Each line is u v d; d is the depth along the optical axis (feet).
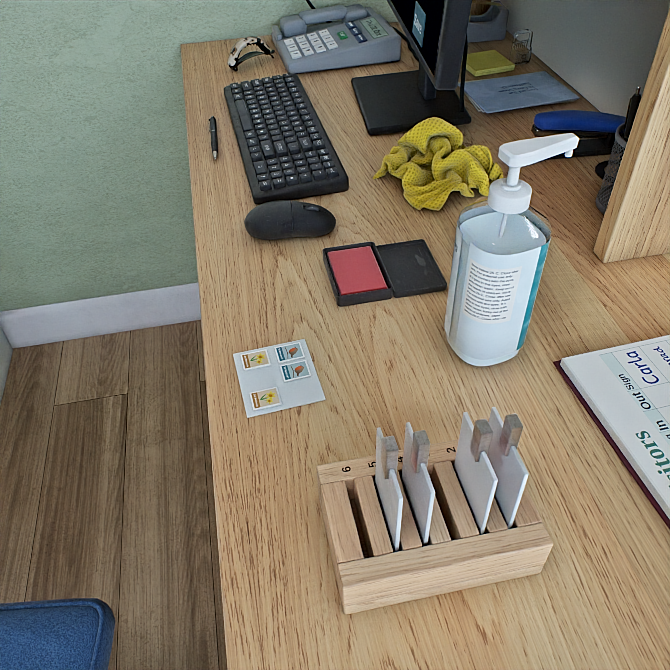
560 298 2.276
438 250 2.502
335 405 1.956
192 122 3.375
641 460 1.732
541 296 2.287
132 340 5.705
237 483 1.768
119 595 4.035
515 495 1.424
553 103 3.389
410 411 1.930
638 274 2.357
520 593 1.522
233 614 1.509
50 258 5.191
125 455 4.808
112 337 5.741
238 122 3.259
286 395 1.985
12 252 5.087
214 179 2.947
